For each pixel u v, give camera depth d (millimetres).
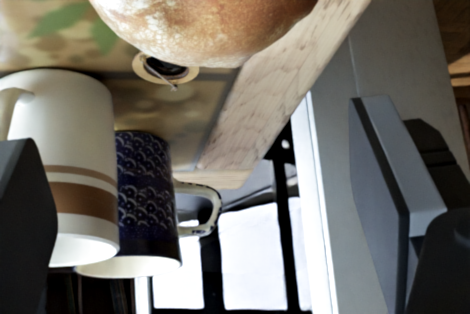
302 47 373
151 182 458
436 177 100
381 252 103
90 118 370
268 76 404
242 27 232
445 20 1644
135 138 464
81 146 359
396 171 96
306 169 938
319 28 354
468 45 1777
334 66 1009
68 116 361
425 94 1133
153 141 472
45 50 355
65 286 3883
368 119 109
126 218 440
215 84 411
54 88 365
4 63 364
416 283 75
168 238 452
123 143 461
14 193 109
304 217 927
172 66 371
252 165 554
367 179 109
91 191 355
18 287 105
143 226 442
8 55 356
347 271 885
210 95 425
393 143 102
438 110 1143
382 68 1079
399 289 95
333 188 920
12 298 102
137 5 226
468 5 1581
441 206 88
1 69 370
